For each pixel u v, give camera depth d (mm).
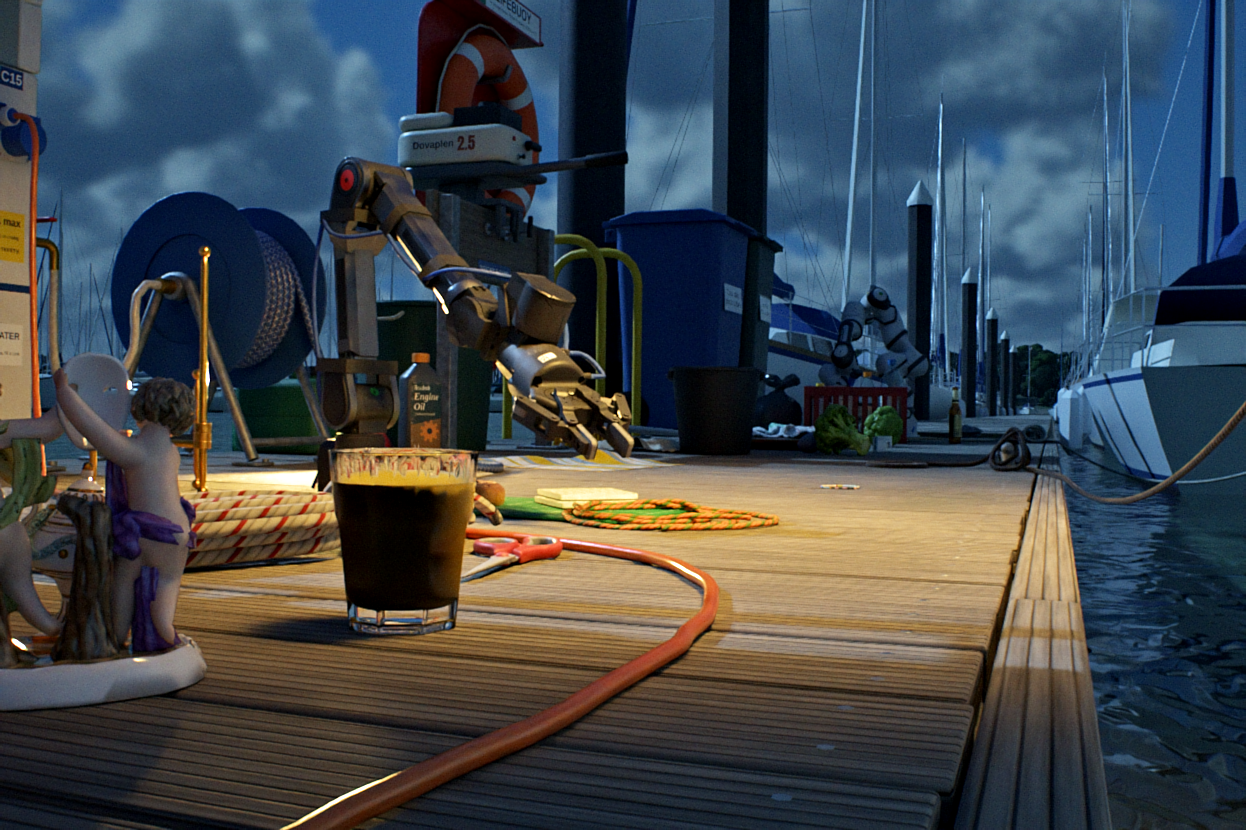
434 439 2774
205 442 1550
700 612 673
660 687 534
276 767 406
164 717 466
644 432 4056
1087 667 588
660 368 5241
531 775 403
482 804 372
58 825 343
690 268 5163
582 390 1274
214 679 534
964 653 619
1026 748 439
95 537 503
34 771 393
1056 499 1722
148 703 488
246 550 892
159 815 357
